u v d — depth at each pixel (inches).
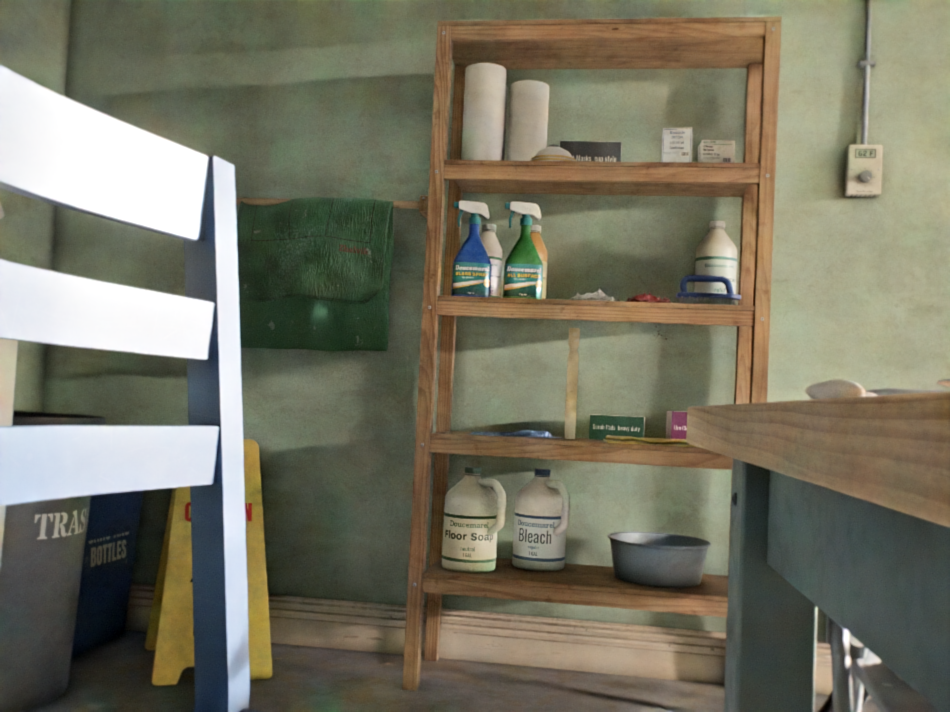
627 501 107.89
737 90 108.63
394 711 89.45
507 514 109.81
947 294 104.07
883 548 19.24
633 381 108.53
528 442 95.77
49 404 119.02
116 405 117.70
